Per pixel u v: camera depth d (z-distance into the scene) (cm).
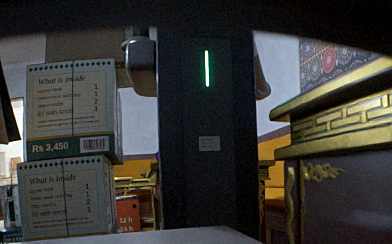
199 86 67.0
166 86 65.9
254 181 73.4
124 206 186.0
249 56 67.8
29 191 89.7
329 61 215.5
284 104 42.8
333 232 37.8
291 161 45.1
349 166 33.3
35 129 86.5
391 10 5.8
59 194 92.6
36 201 90.9
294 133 46.1
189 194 71.0
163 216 71.1
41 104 85.5
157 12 5.6
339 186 35.6
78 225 95.8
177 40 64.3
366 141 27.8
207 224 73.0
